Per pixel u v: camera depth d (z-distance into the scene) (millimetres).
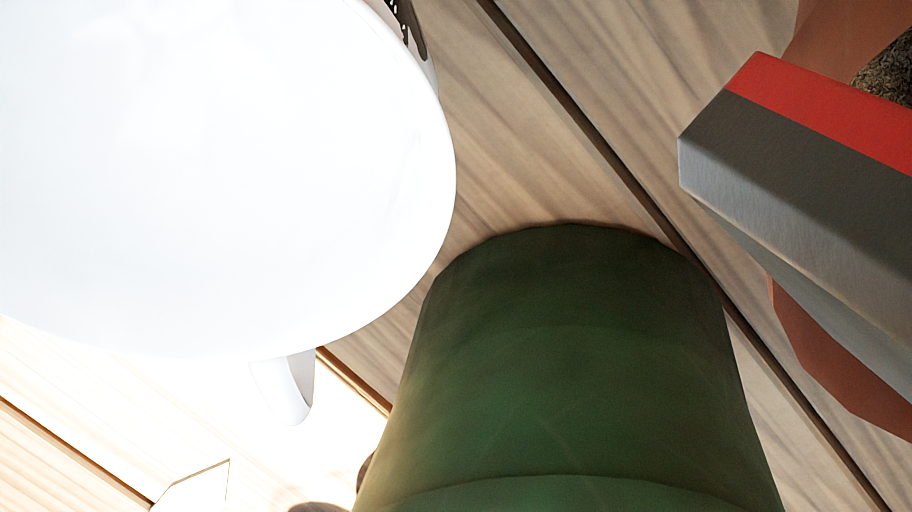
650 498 243
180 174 258
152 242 252
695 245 316
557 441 256
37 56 246
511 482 246
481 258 311
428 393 286
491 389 274
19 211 242
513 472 252
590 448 255
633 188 308
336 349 356
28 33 243
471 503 246
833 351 196
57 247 245
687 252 326
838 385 193
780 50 270
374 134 242
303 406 258
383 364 359
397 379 364
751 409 364
